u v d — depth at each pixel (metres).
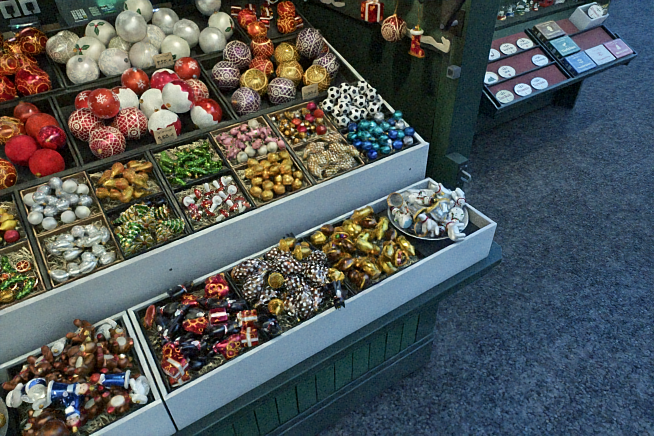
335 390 1.699
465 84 1.173
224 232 1.014
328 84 1.303
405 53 1.363
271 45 1.336
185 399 0.834
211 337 0.876
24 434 0.765
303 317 0.933
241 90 1.206
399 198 1.200
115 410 0.781
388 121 1.262
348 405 1.791
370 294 0.987
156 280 0.983
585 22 3.051
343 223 1.108
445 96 1.207
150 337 0.928
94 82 1.210
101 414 0.807
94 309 0.937
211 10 1.425
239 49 1.282
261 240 1.089
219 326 0.877
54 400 0.754
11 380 0.841
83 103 1.129
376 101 1.289
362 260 1.001
